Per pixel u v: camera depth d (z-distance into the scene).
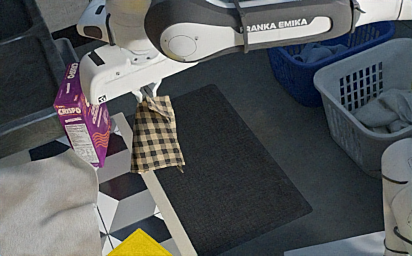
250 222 2.326
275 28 0.688
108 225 1.282
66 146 1.501
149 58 0.880
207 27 0.684
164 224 1.260
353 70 2.559
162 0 0.686
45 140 1.669
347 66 2.535
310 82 2.644
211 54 0.717
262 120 2.775
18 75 1.993
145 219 1.278
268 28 0.687
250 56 3.176
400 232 0.927
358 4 0.684
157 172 2.615
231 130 2.747
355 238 1.328
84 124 1.322
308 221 2.294
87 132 1.339
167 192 2.515
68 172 1.423
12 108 2.054
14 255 1.257
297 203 2.362
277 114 2.791
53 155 1.482
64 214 1.299
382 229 2.213
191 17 0.676
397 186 0.958
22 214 1.344
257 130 2.729
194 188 2.509
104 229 1.275
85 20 0.843
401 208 0.930
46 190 1.388
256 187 2.459
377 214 2.269
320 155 2.548
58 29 3.400
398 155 0.991
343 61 2.516
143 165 1.041
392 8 0.704
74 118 1.313
